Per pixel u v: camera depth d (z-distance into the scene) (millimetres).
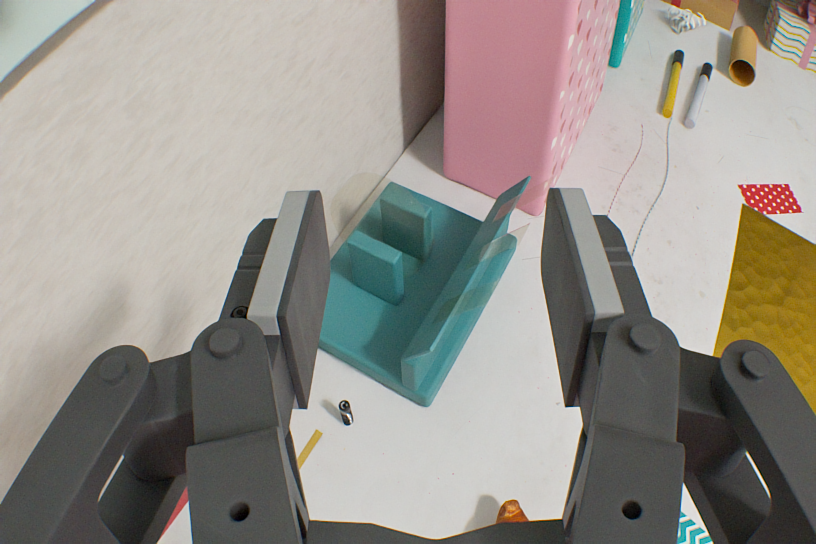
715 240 497
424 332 378
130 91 250
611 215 515
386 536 65
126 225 283
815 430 67
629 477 61
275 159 386
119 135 255
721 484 84
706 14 868
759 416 70
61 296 255
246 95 332
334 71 407
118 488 89
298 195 116
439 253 470
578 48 405
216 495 62
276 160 388
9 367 234
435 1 502
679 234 501
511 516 350
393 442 406
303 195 116
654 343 80
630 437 65
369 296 450
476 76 439
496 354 442
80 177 242
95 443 72
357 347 426
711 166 551
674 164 552
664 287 470
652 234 502
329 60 395
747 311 452
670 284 471
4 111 188
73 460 70
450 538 65
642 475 61
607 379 78
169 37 258
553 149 452
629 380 78
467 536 65
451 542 64
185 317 359
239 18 297
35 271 234
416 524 373
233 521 59
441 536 368
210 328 89
